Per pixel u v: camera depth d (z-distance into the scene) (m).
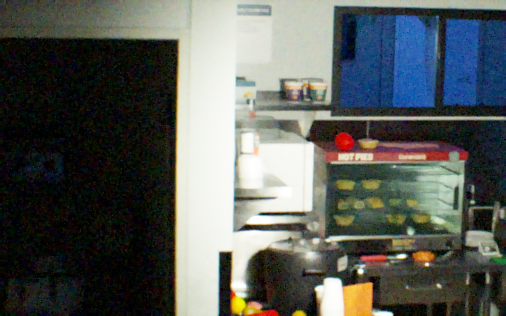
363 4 7.300
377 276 6.809
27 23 4.777
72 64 6.884
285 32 7.194
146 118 6.856
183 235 5.030
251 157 5.441
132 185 7.047
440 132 7.507
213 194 5.049
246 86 6.917
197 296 5.075
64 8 4.810
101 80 6.938
